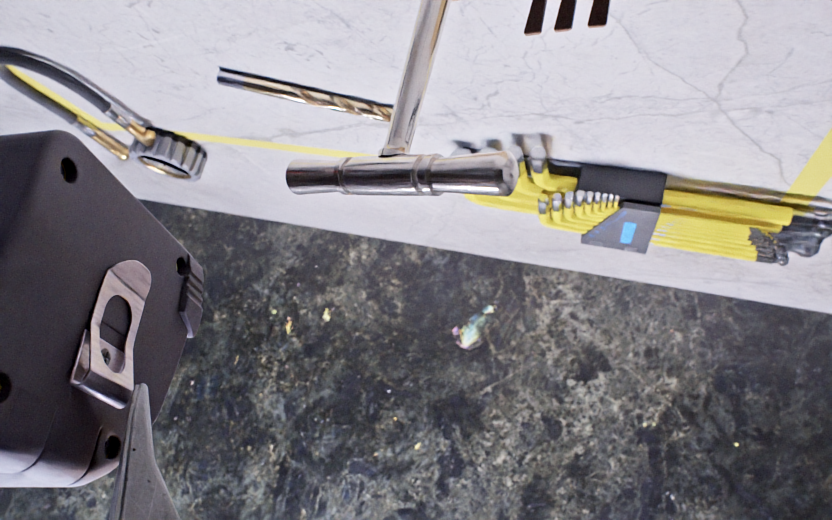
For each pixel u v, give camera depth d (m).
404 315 0.850
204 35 0.425
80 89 0.550
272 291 0.914
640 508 0.716
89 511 0.907
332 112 0.500
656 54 0.327
